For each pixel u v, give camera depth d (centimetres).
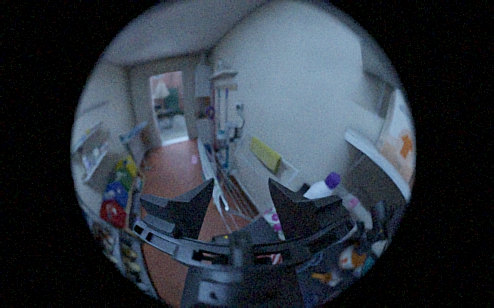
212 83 165.7
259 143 72.2
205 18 38.1
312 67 31.6
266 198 98.5
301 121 49.3
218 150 213.5
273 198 10.2
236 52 78.6
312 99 39.5
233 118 123.4
